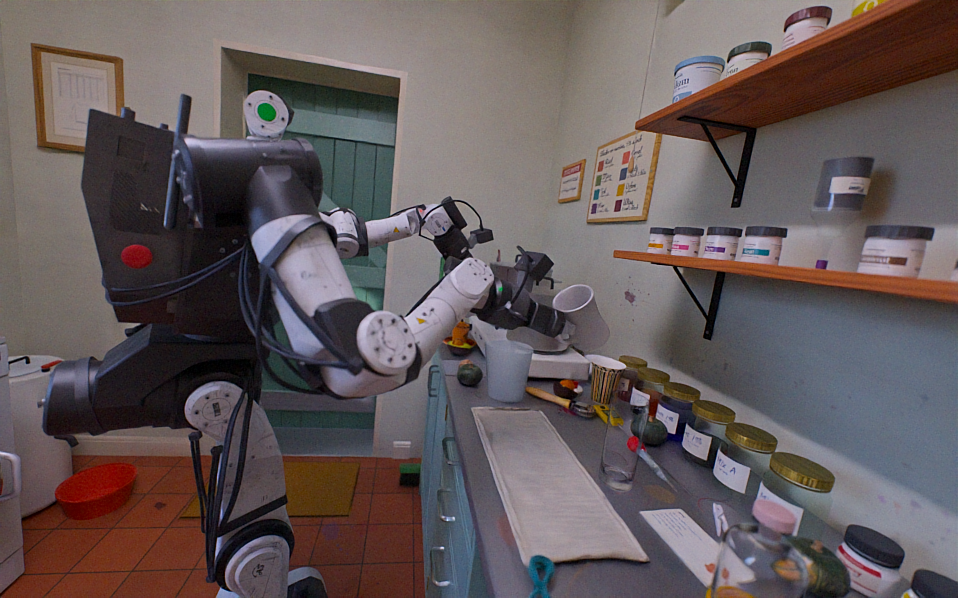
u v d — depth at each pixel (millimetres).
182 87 1696
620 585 458
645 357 1110
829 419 628
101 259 506
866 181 548
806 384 668
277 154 469
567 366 1104
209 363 673
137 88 1672
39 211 1698
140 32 1639
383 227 1019
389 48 1790
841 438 609
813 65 539
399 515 1720
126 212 519
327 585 1352
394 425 2119
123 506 1602
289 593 1095
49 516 1513
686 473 715
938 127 526
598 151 1474
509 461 684
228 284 589
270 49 1720
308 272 431
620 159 1310
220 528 681
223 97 1751
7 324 1690
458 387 1002
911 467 524
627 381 1004
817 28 575
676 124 835
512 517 543
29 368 1469
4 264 1657
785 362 707
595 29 1620
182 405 629
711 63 777
